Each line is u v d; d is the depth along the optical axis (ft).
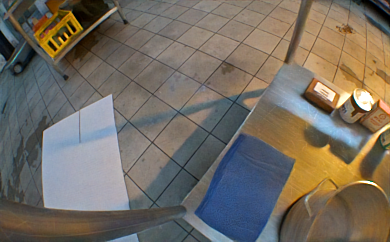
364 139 1.581
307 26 3.390
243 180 1.241
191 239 2.020
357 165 1.484
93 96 3.351
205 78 3.077
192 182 2.353
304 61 2.957
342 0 3.921
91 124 3.013
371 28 3.237
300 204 1.294
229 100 2.817
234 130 2.589
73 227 0.347
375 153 1.476
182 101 2.938
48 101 3.635
